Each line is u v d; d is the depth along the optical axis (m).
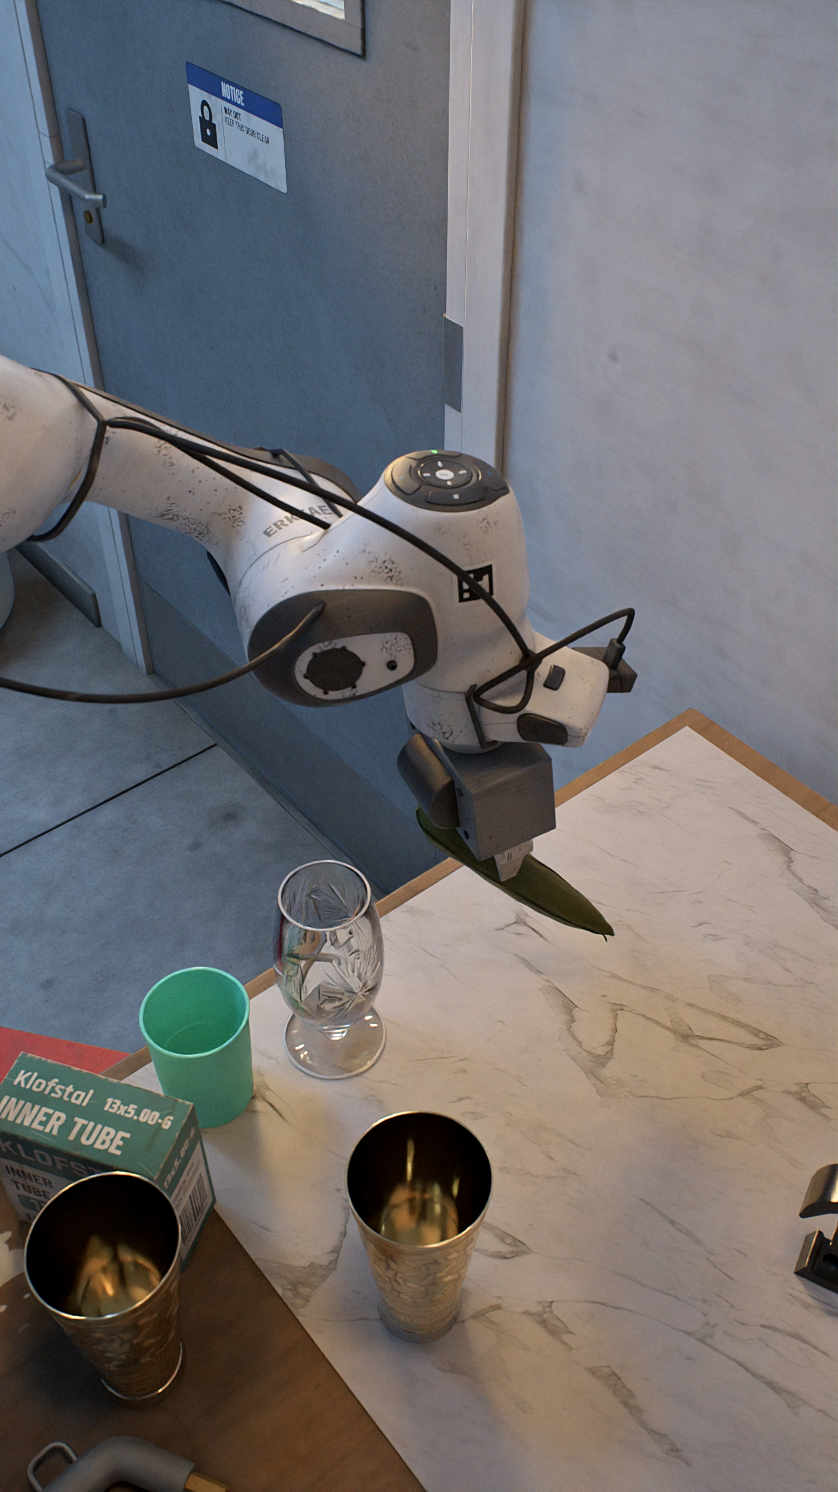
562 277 1.269
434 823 0.914
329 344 1.642
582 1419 0.832
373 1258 0.791
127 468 0.796
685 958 1.089
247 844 2.329
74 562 2.730
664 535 1.314
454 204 1.325
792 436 1.136
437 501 0.754
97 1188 0.785
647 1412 0.835
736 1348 0.864
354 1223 0.925
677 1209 0.932
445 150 1.325
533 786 0.893
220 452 0.696
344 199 1.490
